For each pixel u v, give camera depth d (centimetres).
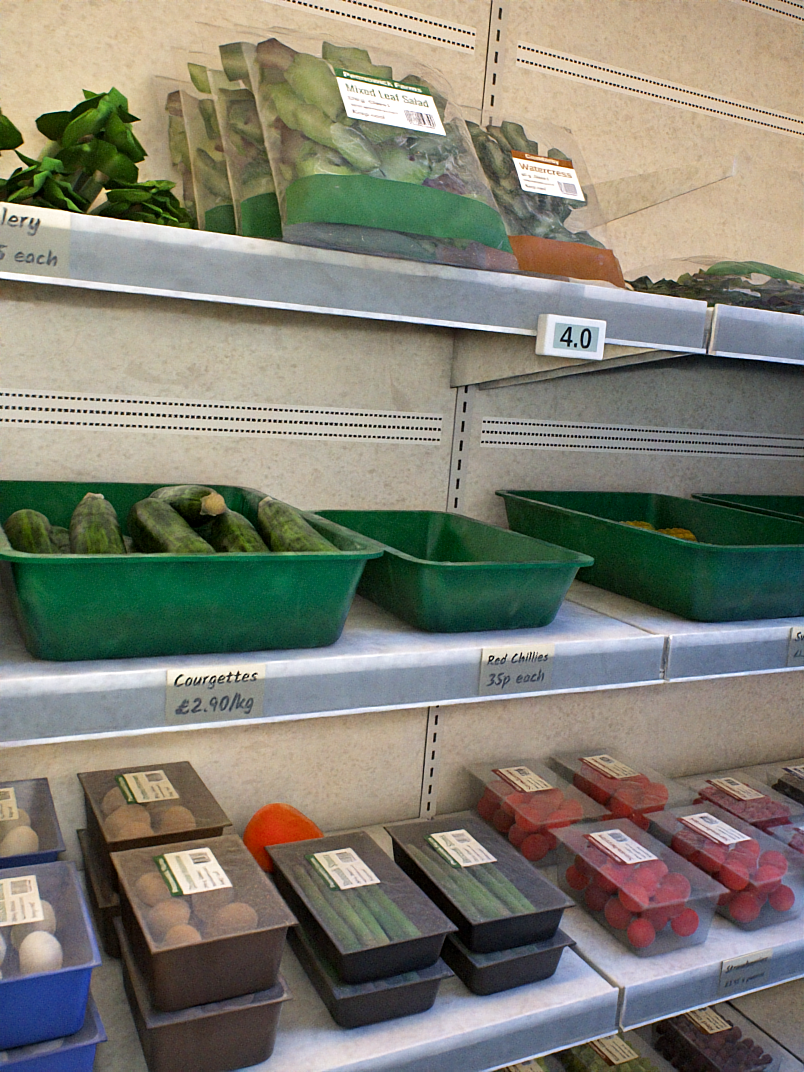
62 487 104.0
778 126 142.0
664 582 103.6
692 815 126.3
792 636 101.4
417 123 74.2
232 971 82.0
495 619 90.2
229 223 85.5
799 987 175.8
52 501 103.6
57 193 68.5
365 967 89.3
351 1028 90.5
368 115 72.4
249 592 76.0
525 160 90.3
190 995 80.8
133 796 104.2
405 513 113.8
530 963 98.2
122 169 74.5
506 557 103.6
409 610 89.5
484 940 95.4
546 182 90.0
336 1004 89.7
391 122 73.0
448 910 99.4
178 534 83.6
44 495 103.2
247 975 82.8
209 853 93.6
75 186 84.0
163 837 97.2
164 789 106.5
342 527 99.3
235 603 75.9
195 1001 81.2
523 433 131.7
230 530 89.6
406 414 123.2
